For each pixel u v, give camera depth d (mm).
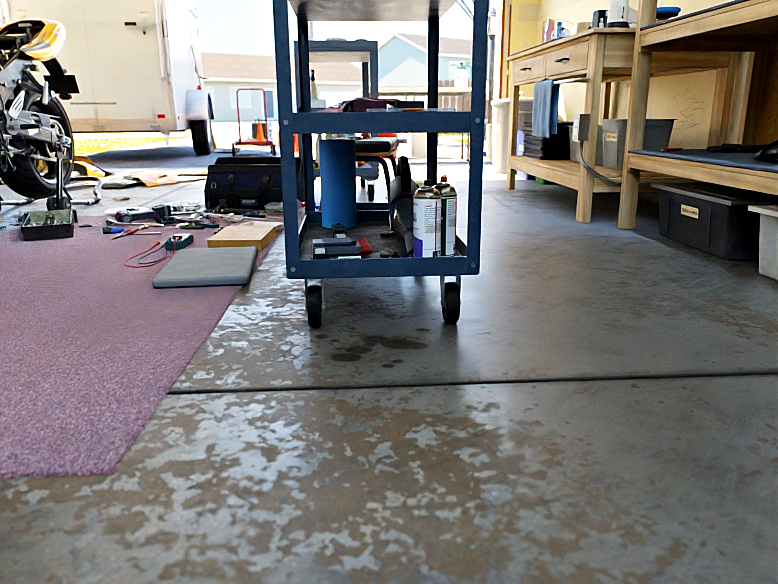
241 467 919
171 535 771
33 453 951
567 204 3509
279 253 2328
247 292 1821
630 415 1067
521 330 1487
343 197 2031
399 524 789
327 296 1776
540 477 888
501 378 1220
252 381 1214
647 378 1230
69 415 1071
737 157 2184
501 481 879
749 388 1168
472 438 996
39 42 3165
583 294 1777
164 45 6581
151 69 6578
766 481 875
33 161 3377
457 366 1279
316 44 3419
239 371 1262
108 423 1042
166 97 6672
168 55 6613
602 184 2872
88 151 8912
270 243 2488
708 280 1914
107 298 1754
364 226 2084
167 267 1977
